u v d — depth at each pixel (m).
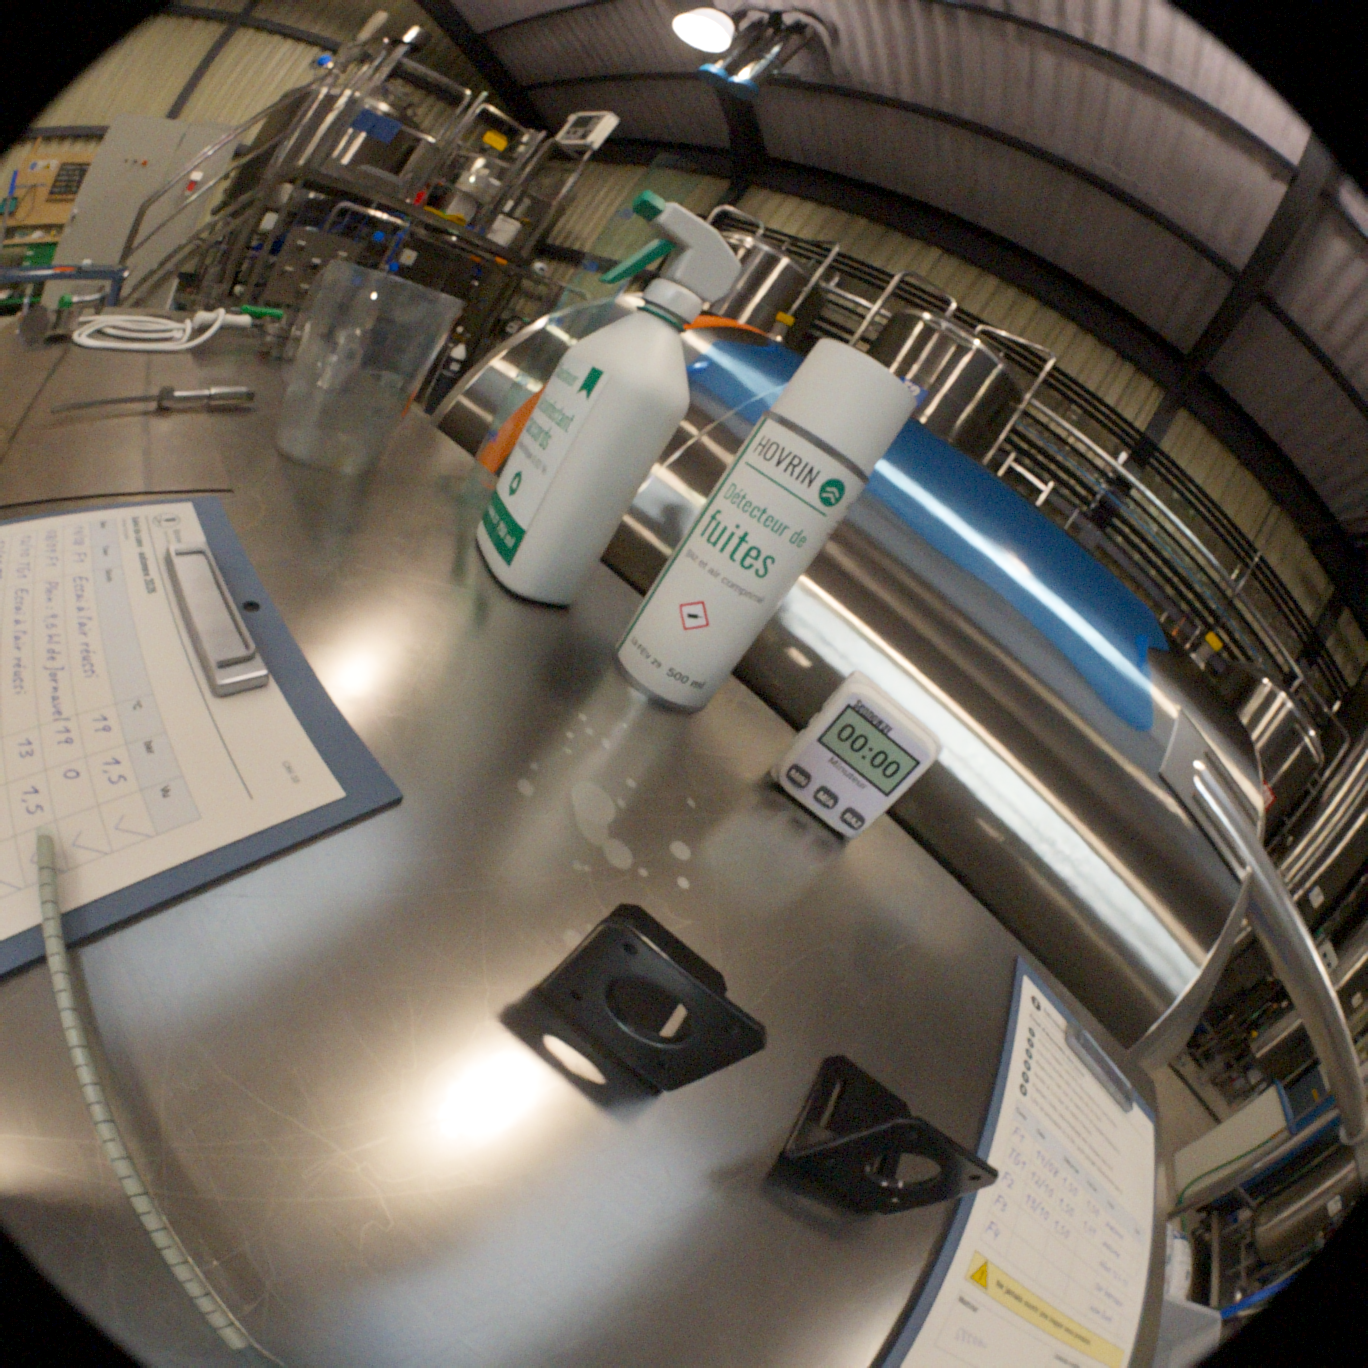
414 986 0.116
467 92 1.756
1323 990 0.244
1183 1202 0.838
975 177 2.404
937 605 0.498
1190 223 1.227
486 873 0.159
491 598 0.294
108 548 0.138
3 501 0.099
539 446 0.285
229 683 0.139
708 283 0.248
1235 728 0.455
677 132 3.836
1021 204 2.333
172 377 0.283
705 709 0.327
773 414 0.238
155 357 0.294
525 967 0.140
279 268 1.947
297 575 0.212
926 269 3.339
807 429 0.228
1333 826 1.493
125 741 0.103
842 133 2.779
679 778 0.257
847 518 0.538
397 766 0.171
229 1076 0.068
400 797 0.159
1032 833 0.432
